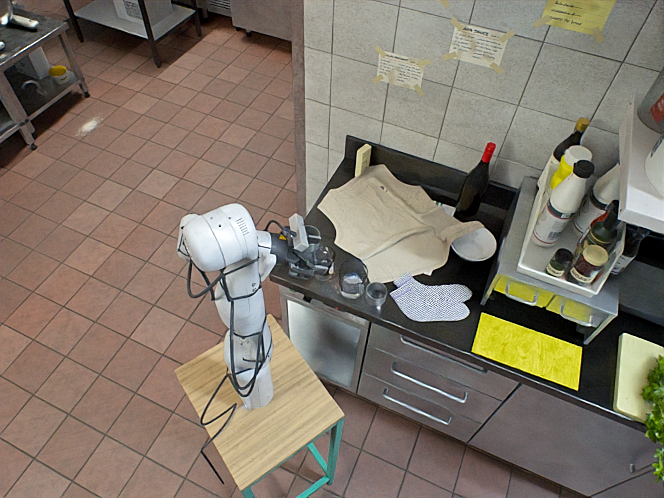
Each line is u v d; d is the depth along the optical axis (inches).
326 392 53.00
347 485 78.05
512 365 52.96
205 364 54.54
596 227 48.28
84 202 113.85
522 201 58.78
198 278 101.68
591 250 47.98
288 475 78.60
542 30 49.13
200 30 160.22
